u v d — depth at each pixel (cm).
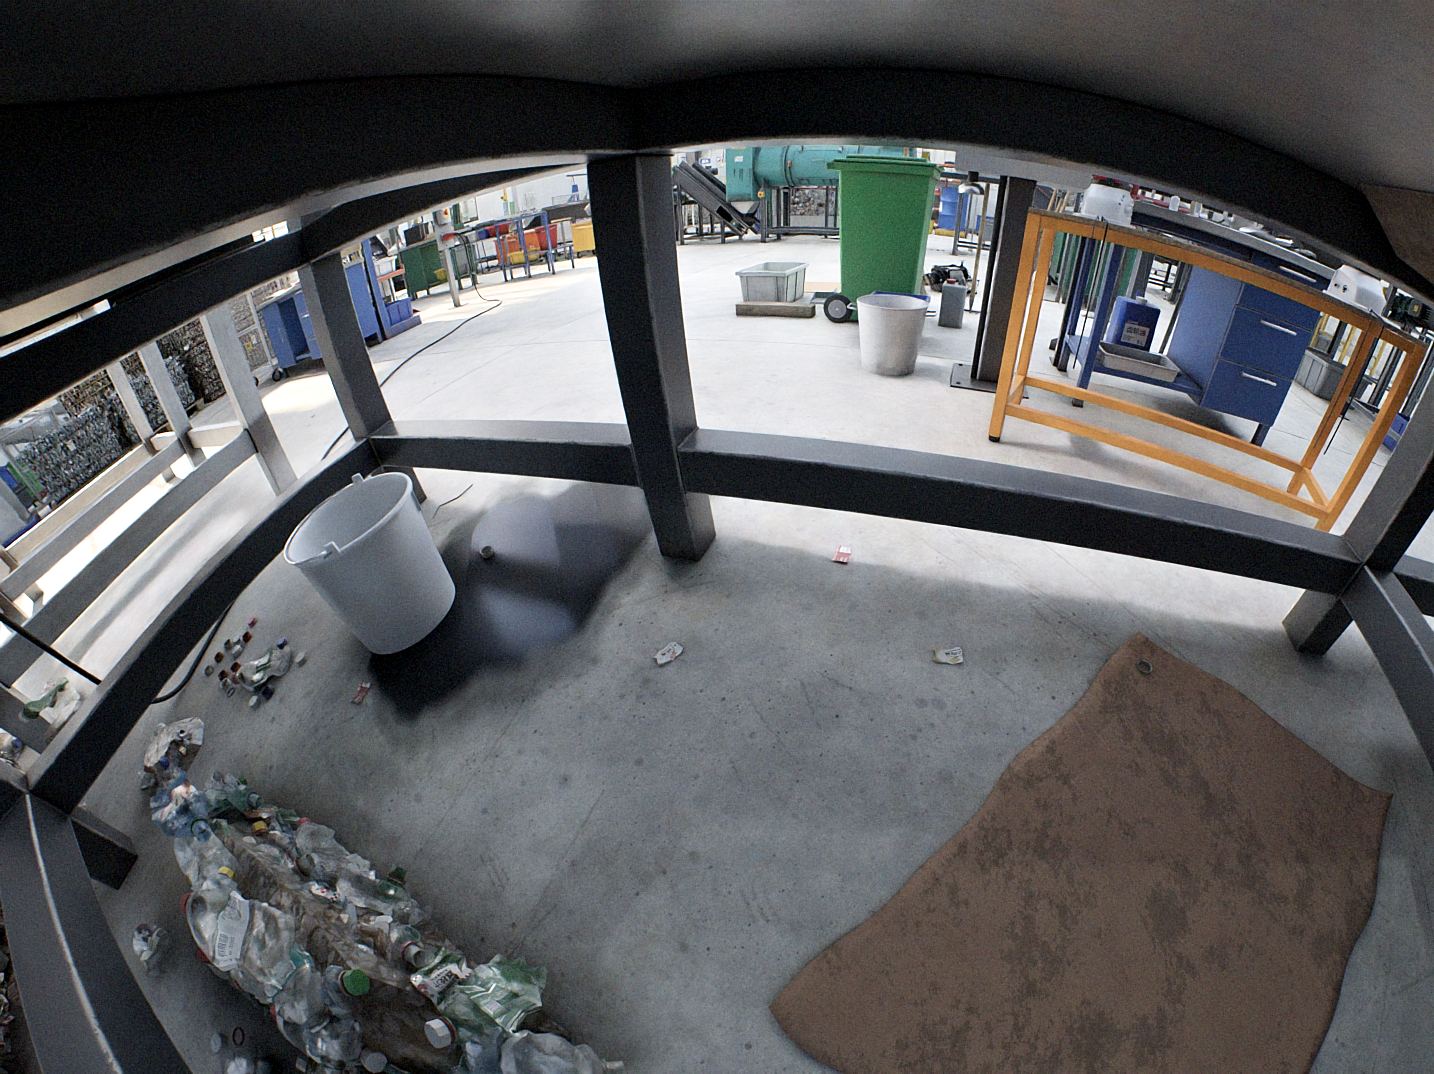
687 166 557.0
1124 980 51.2
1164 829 67.8
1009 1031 47.2
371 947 32.2
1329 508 124.7
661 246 65.7
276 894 29.8
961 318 267.5
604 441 88.2
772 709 80.6
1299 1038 41.5
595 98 39.6
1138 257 279.2
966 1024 47.9
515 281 464.4
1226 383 171.9
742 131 50.1
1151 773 75.3
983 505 86.7
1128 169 48.0
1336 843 63.9
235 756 49.0
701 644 89.2
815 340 233.3
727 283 356.6
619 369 76.5
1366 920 52.8
